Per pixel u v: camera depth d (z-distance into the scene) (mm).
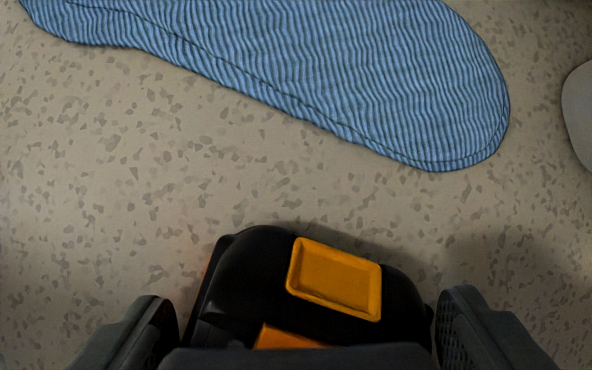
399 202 174
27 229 159
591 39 193
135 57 169
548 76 187
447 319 132
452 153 172
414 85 173
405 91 172
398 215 174
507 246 177
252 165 170
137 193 165
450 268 174
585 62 191
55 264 159
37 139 162
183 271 164
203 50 169
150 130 167
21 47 165
